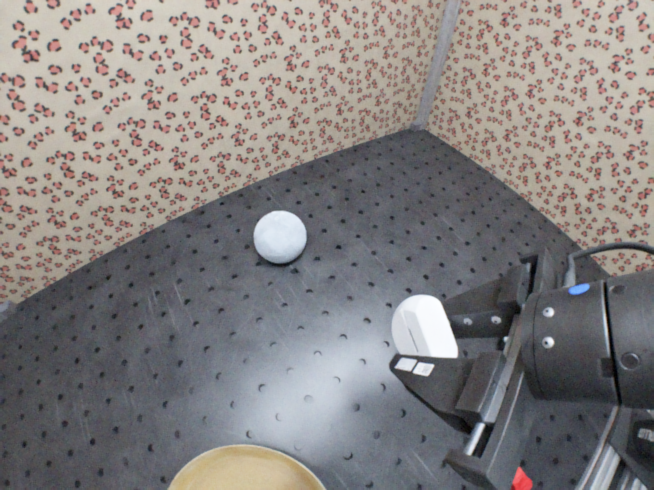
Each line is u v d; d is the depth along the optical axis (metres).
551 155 0.514
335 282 0.471
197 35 0.321
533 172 0.578
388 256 0.507
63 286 0.440
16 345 0.350
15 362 0.331
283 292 0.457
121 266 0.478
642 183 0.350
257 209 0.577
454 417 0.117
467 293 0.172
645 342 0.051
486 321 0.145
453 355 0.158
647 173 0.334
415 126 0.799
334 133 0.663
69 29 0.212
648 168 0.329
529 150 0.560
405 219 0.567
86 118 0.306
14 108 0.226
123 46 0.271
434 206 0.596
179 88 0.369
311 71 0.487
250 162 0.581
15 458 0.236
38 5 0.171
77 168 0.346
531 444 0.289
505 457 0.071
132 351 0.376
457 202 0.609
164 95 0.363
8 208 0.297
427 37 0.562
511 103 0.539
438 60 0.621
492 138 0.639
